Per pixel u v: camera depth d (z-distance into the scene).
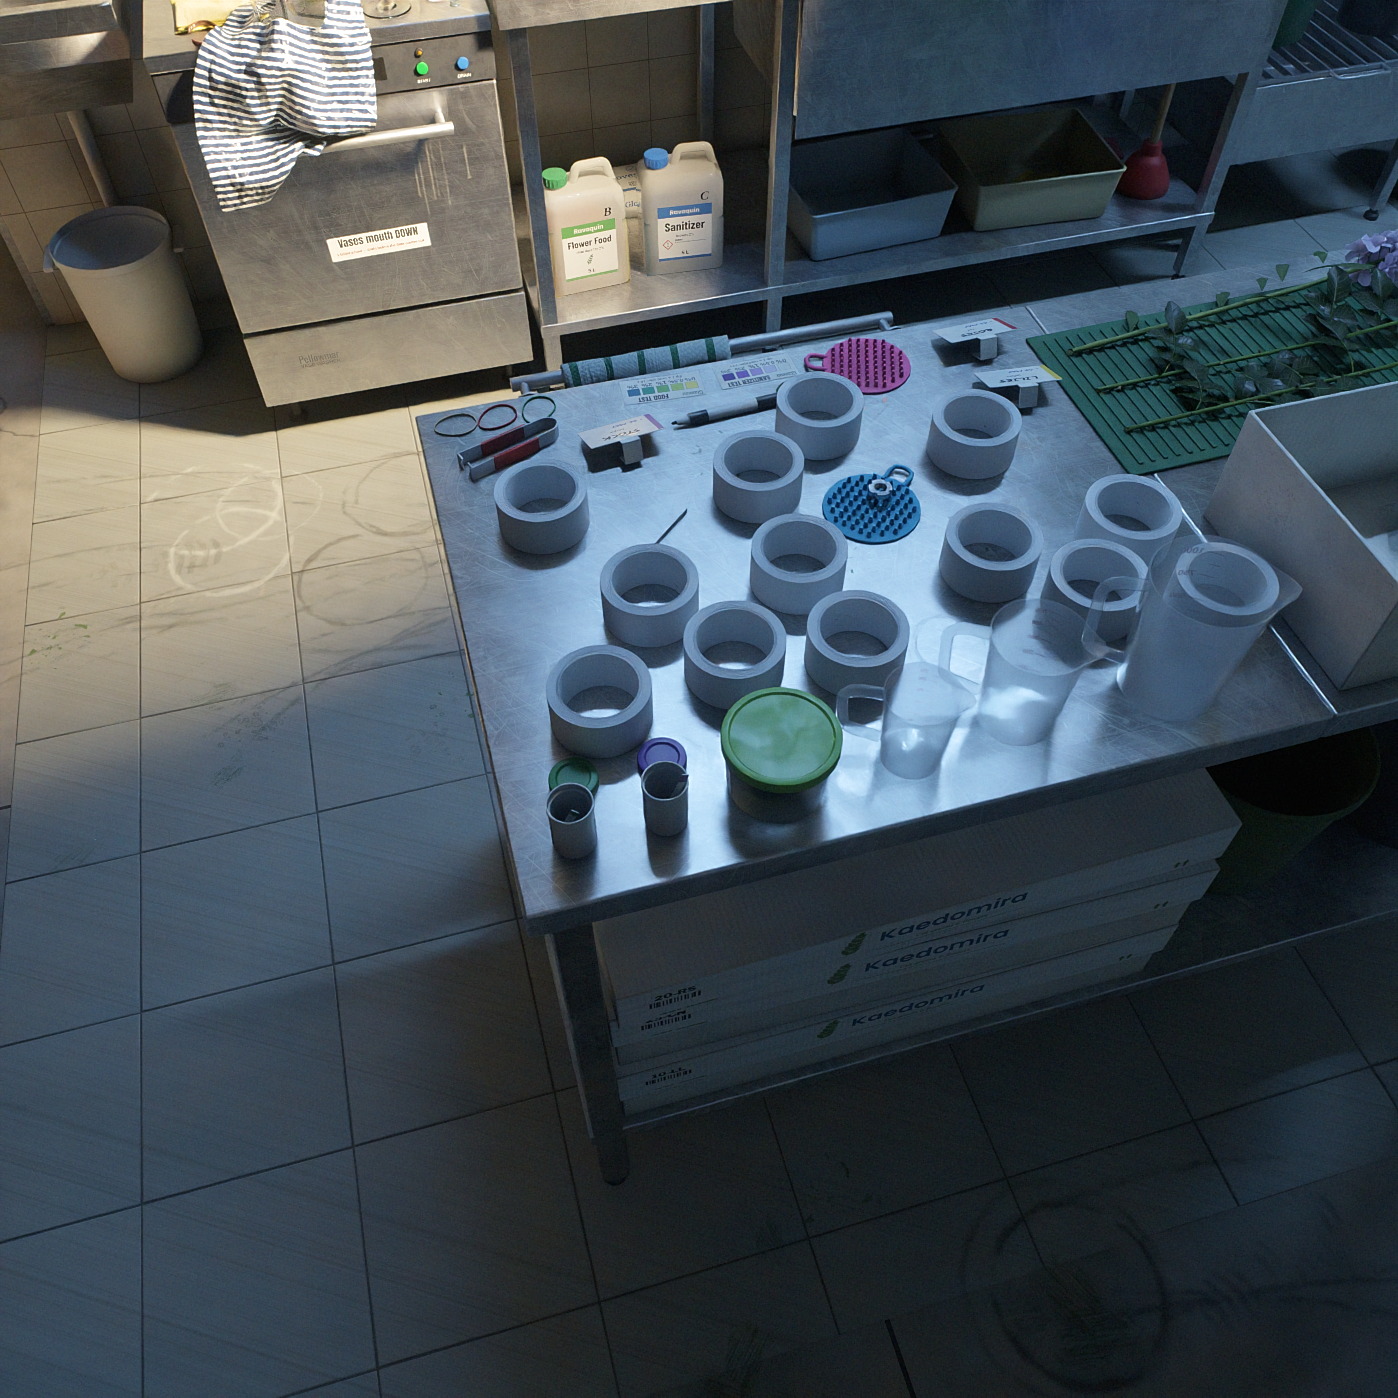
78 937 2.015
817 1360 1.625
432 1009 1.933
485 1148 1.800
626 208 2.949
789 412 1.391
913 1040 1.658
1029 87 2.566
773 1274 1.691
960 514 1.287
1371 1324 1.646
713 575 1.302
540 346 2.988
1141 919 1.553
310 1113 1.833
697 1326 1.651
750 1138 1.806
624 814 1.118
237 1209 1.749
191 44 2.119
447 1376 1.616
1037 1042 1.894
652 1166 1.782
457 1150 1.798
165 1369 1.623
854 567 1.308
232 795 2.185
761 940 1.342
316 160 2.309
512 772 1.148
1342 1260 1.696
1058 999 1.693
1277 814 1.560
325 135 2.196
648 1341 1.641
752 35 2.646
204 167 2.263
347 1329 1.652
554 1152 1.796
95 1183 1.772
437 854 2.108
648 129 3.083
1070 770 1.145
